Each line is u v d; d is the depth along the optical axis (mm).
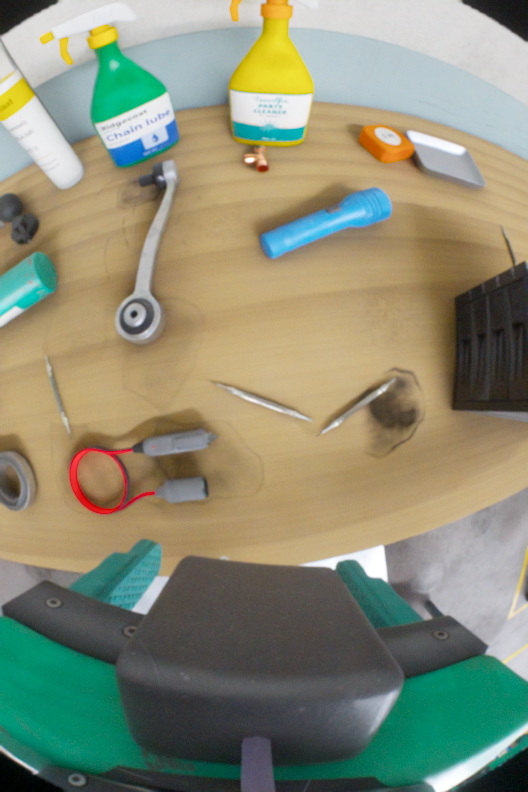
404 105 313
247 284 304
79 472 293
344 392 302
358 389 303
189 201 306
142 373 299
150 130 253
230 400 300
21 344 296
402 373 304
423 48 159
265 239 277
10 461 271
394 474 301
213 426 299
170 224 304
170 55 200
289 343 303
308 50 213
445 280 310
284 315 303
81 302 299
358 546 298
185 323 301
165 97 214
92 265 301
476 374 263
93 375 297
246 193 307
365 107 319
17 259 299
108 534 292
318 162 311
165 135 275
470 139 325
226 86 287
